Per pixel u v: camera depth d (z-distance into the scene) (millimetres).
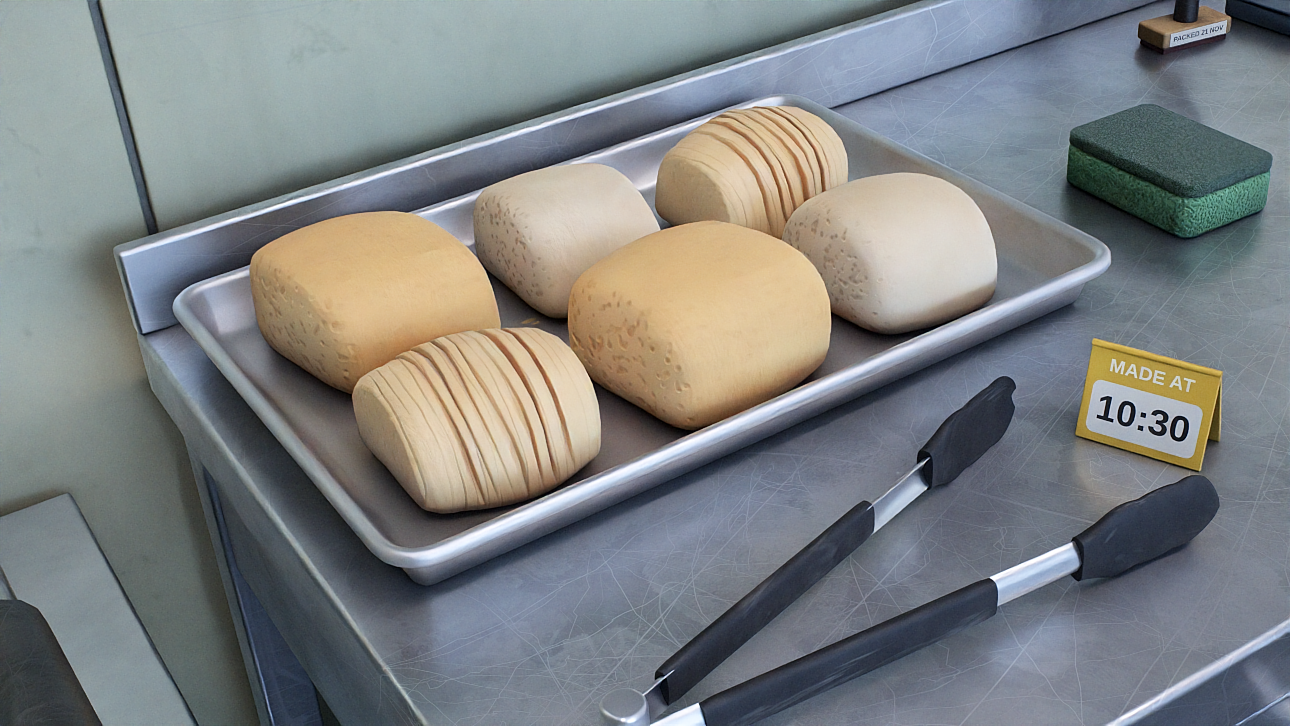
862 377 727
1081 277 784
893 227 776
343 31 922
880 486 699
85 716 401
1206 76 1044
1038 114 1012
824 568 633
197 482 898
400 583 666
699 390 717
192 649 1049
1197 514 639
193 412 790
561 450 696
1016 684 593
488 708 601
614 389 758
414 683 615
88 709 407
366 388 703
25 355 903
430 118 976
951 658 607
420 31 948
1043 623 619
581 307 753
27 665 421
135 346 936
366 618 648
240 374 756
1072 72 1064
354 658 655
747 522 684
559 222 811
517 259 824
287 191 946
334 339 756
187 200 916
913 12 1041
